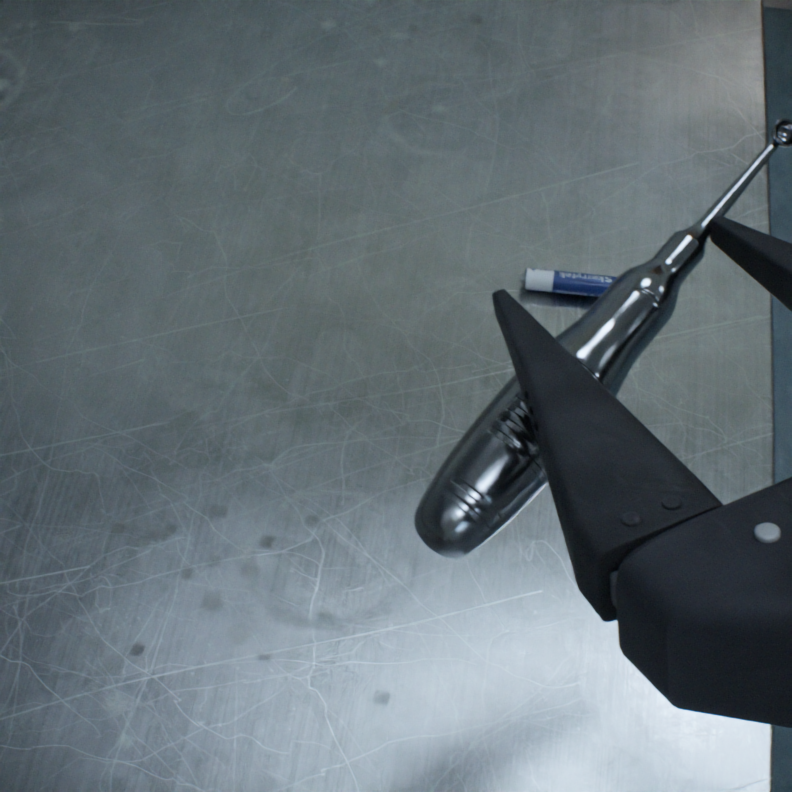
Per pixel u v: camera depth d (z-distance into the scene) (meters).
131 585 0.568
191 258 0.673
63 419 0.618
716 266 0.664
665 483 0.334
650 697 0.535
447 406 0.618
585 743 0.524
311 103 0.737
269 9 0.785
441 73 0.749
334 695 0.538
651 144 0.714
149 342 0.643
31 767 0.522
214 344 0.642
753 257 0.424
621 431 0.354
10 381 0.632
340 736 0.528
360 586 0.566
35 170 0.712
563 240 0.675
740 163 0.705
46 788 0.517
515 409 0.413
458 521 0.404
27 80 0.754
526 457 0.409
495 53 0.758
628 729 0.527
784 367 1.759
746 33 0.766
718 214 0.444
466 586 0.565
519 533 0.579
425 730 0.529
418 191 0.697
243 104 0.738
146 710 0.535
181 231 0.684
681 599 0.296
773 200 1.932
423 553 0.575
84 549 0.579
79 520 0.587
